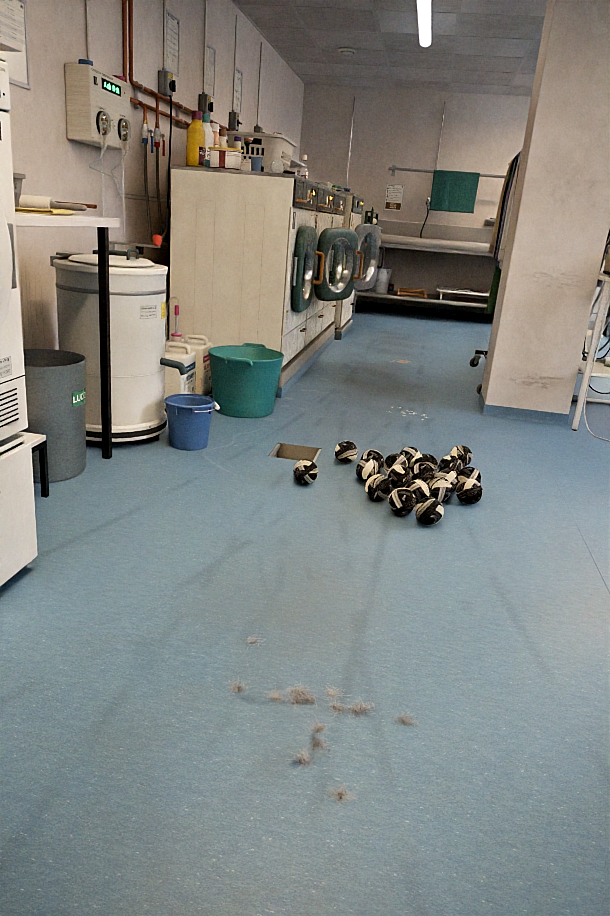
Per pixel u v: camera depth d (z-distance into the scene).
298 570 1.950
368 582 1.917
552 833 1.156
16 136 2.667
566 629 1.768
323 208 4.386
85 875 1.016
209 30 4.571
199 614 1.697
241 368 3.243
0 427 1.591
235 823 1.124
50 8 2.775
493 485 2.743
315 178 8.011
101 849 1.059
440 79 6.924
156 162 3.827
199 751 1.267
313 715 1.384
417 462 2.739
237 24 5.036
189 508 2.293
